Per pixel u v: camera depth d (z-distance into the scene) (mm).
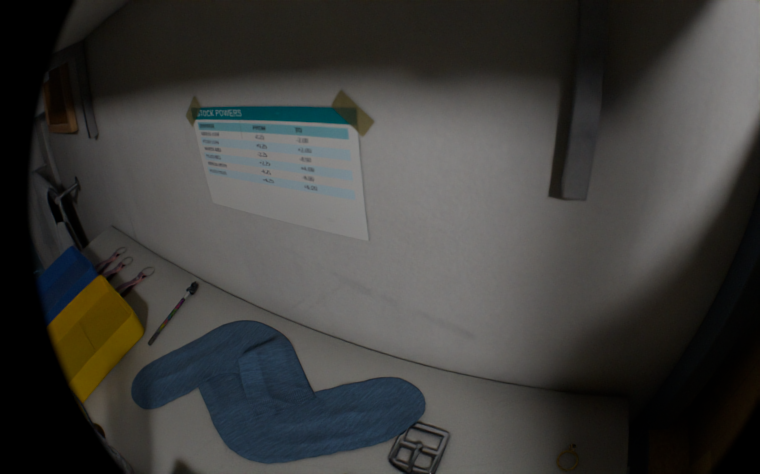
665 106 178
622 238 228
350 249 320
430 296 313
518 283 276
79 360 277
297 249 347
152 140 371
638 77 178
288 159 296
